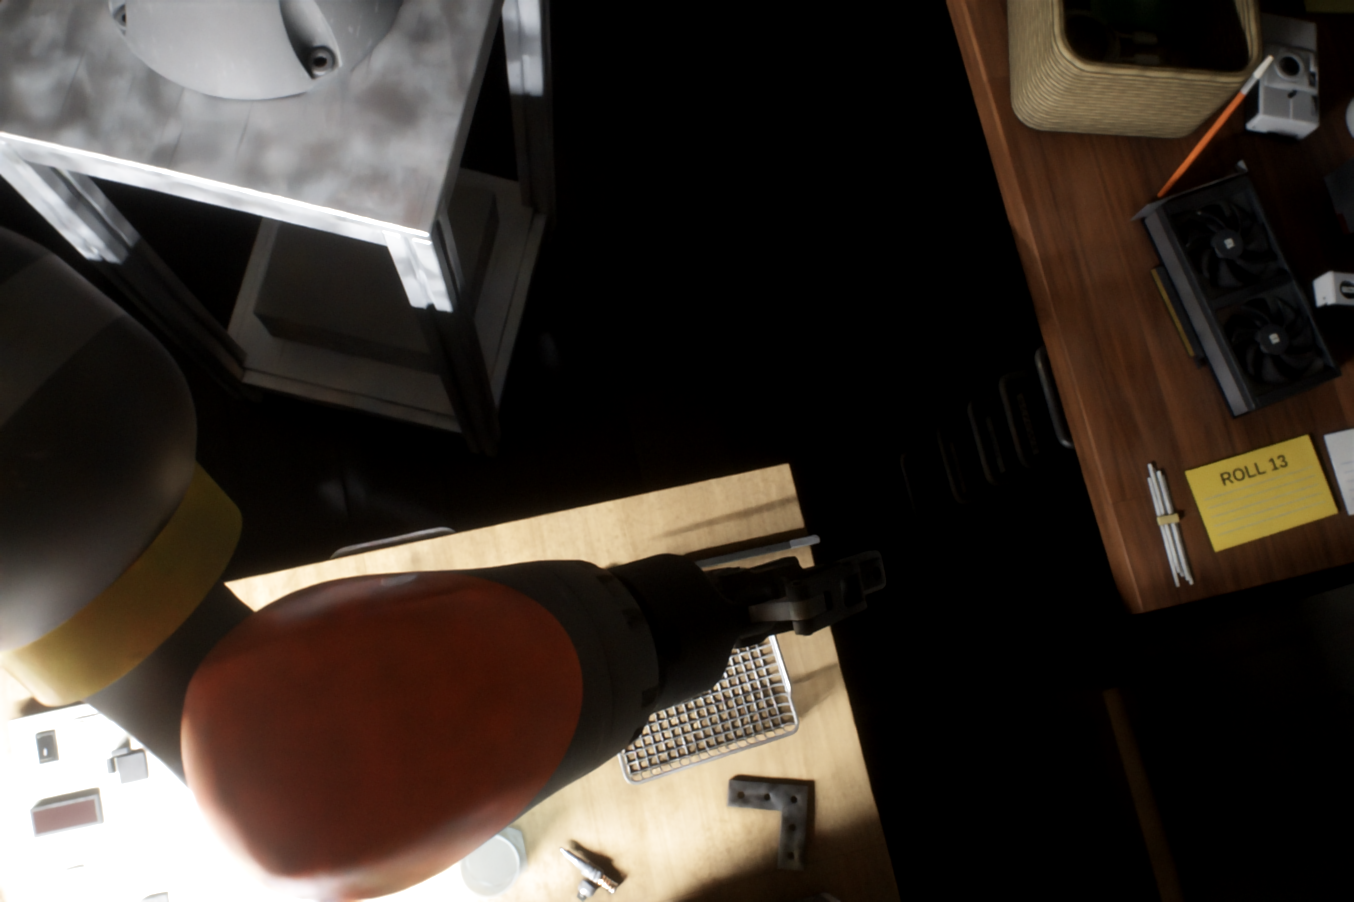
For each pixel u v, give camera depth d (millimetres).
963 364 1523
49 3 975
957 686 1831
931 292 1950
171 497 481
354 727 448
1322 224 1195
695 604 600
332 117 978
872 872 930
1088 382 1141
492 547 951
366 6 960
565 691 519
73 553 437
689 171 1952
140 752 884
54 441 419
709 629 601
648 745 933
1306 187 1202
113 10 966
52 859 867
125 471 443
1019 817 1656
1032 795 1591
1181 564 1115
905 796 1793
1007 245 1328
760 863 924
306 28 951
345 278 1608
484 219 1641
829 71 2008
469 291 1622
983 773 1765
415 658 472
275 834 437
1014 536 1473
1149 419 1139
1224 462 1135
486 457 1826
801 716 948
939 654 1838
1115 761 1324
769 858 925
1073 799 1460
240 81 954
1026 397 1358
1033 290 1183
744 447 1873
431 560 945
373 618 473
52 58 966
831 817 935
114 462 437
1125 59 1195
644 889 913
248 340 1683
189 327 1452
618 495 1840
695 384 1884
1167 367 1151
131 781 879
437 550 946
